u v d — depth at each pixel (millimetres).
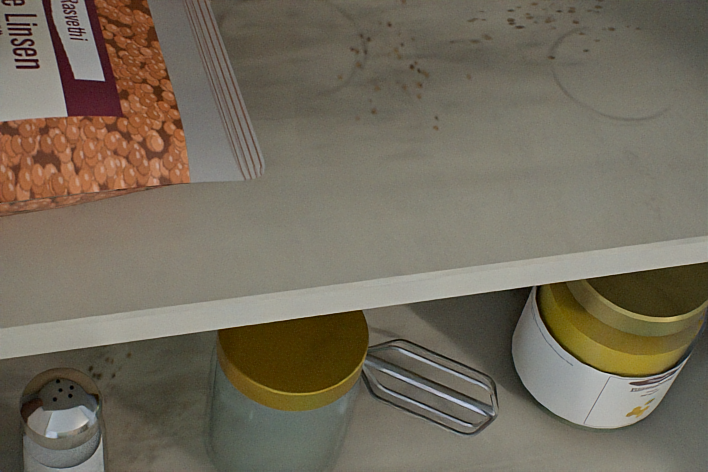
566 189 474
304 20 507
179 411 638
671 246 466
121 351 654
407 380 642
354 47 502
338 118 478
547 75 509
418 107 488
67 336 413
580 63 516
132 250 429
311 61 494
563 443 659
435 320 694
